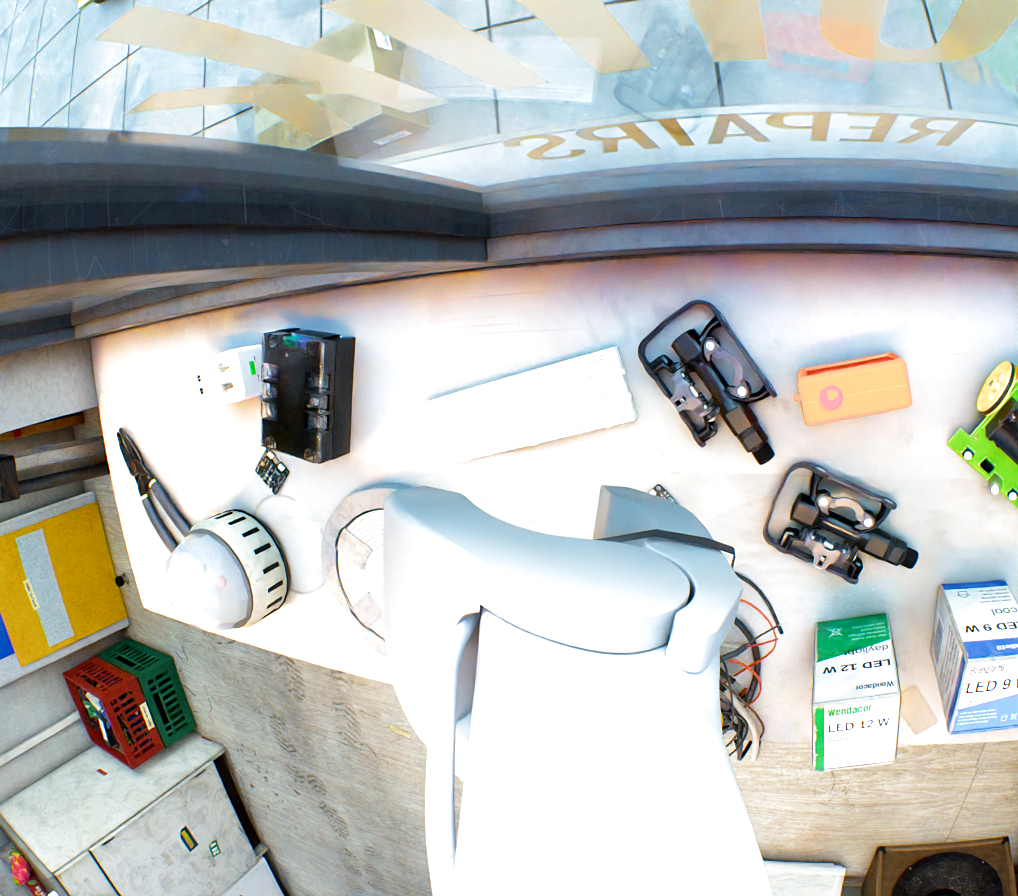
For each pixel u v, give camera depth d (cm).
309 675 163.7
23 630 163.3
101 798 159.4
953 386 37.0
